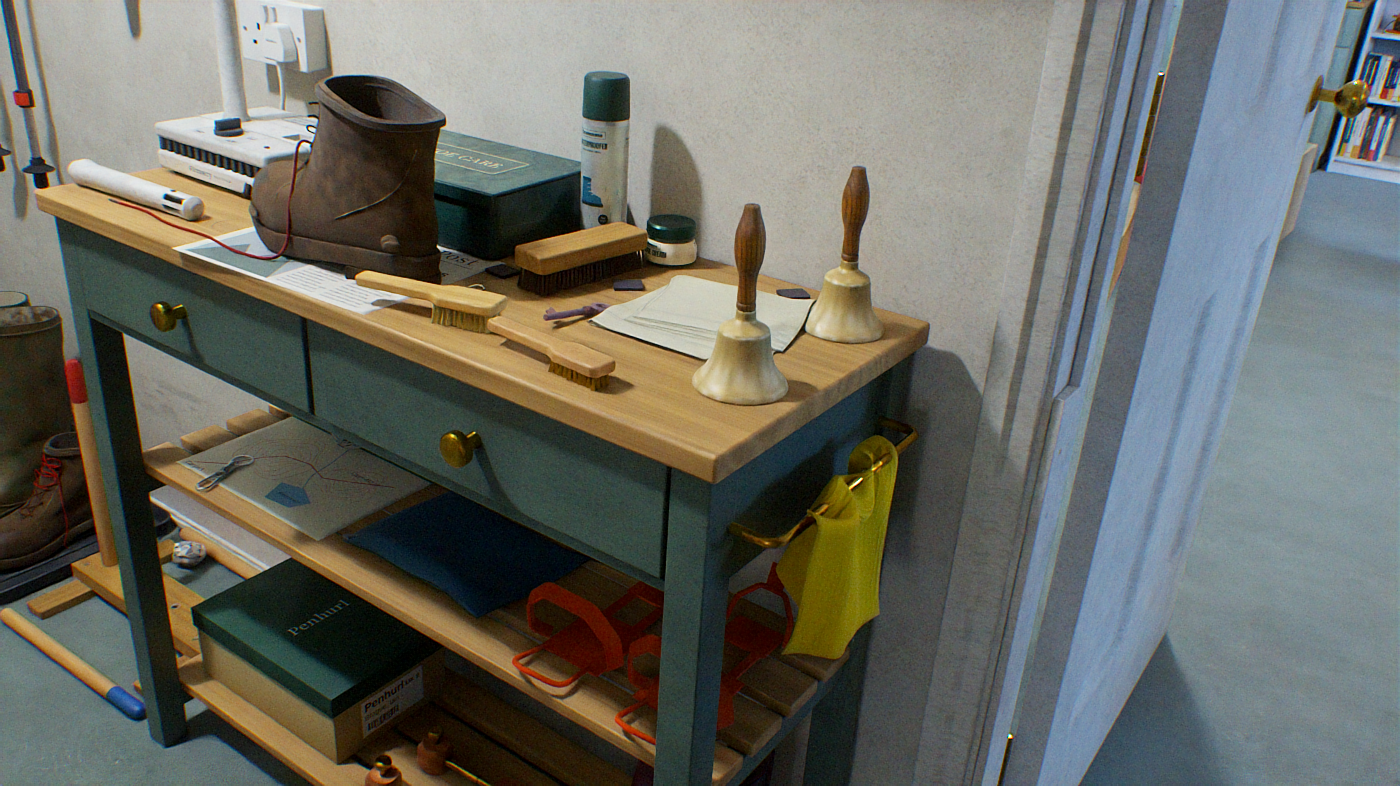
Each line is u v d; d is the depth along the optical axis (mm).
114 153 2000
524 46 1368
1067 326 1081
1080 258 1053
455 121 1477
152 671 1646
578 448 960
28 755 1678
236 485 1502
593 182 1258
